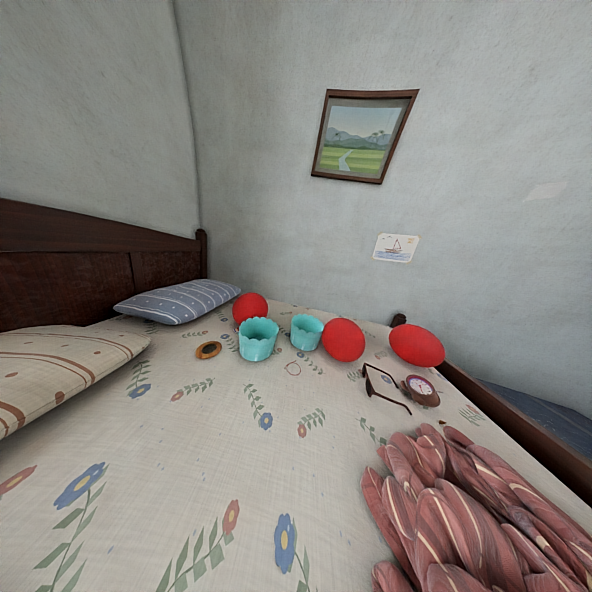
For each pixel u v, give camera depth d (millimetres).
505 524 364
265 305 842
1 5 617
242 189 1190
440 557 307
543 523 365
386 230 1124
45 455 391
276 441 425
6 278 603
